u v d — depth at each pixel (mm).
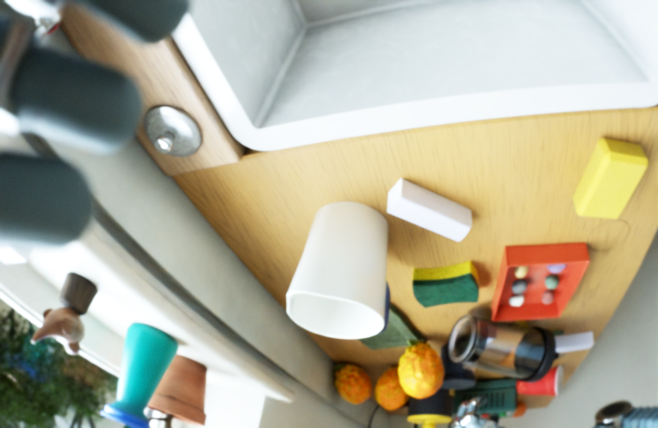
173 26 58
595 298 519
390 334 685
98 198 347
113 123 58
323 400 824
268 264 577
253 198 464
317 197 444
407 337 681
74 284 369
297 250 534
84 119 55
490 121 325
